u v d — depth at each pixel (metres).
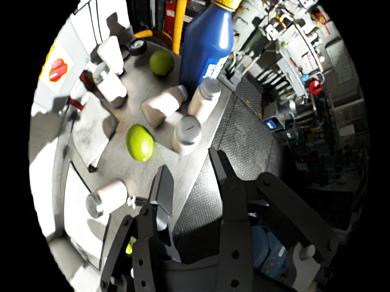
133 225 0.051
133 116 0.216
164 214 0.066
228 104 1.328
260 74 1.443
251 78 1.537
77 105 0.135
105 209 0.113
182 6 0.367
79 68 0.077
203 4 0.792
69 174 0.131
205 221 1.123
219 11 0.076
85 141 0.154
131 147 0.159
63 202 0.102
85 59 0.081
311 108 1.075
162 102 0.189
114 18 0.099
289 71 0.634
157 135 0.230
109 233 0.167
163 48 0.247
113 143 0.197
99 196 0.106
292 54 0.641
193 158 0.249
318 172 1.287
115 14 0.091
